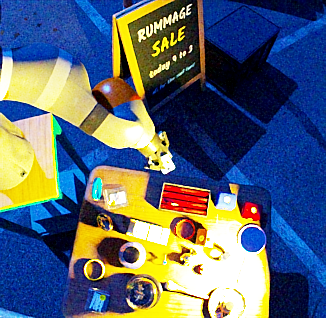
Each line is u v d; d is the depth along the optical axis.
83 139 1.855
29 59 0.436
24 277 1.376
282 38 2.691
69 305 0.797
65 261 1.476
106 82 0.621
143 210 0.999
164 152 0.901
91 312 0.802
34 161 0.967
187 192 1.037
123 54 1.618
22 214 1.543
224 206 1.008
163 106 2.085
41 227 1.406
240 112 2.175
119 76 1.834
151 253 0.933
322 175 2.039
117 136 0.601
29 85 0.448
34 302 1.325
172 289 0.866
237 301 0.896
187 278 0.914
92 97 0.541
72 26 2.331
